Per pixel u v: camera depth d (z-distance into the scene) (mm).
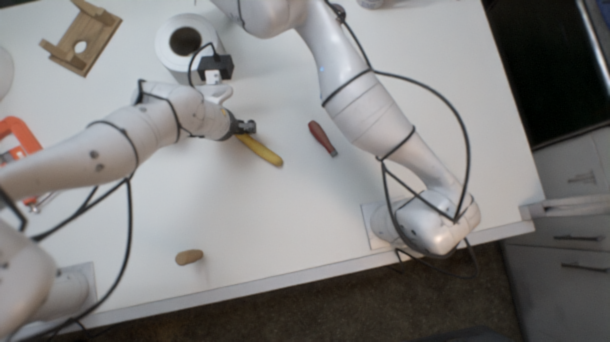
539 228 1175
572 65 876
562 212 703
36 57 855
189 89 456
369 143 460
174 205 794
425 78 843
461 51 855
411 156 463
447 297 1518
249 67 848
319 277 771
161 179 804
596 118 836
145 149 382
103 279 767
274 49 856
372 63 850
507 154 812
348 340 1490
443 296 1519
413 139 451
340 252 776
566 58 891
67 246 779
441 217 452
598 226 929
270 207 793
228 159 811
